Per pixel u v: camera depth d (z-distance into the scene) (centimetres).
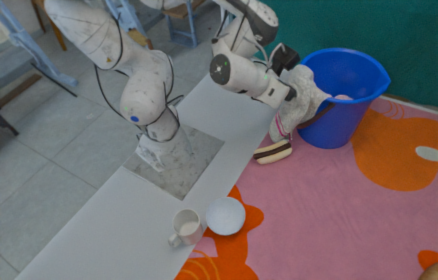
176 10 258.0
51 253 85.7
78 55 286.1
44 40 310.3
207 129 112.4
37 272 82.4
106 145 207.2
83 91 249.0
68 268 82.5
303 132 102.3
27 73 273.1
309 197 90.5
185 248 83.5
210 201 92.5
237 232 85.2
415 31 94.4
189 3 246.6
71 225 91.0
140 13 259.4
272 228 85.1
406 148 99.3
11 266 156.7
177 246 84.0
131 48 68.4
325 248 80.3
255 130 110.1
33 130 223.1
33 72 273.4
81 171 194.1
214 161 102.4
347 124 89.8
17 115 235.8
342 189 91.4
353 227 83.4
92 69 268.8
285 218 86.8
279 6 114.2
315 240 81.9
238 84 64.4
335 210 87.1
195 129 111.5
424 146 99.2
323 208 87.8
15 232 169.3
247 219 87.5
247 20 61.0
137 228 88.6
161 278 78.8
